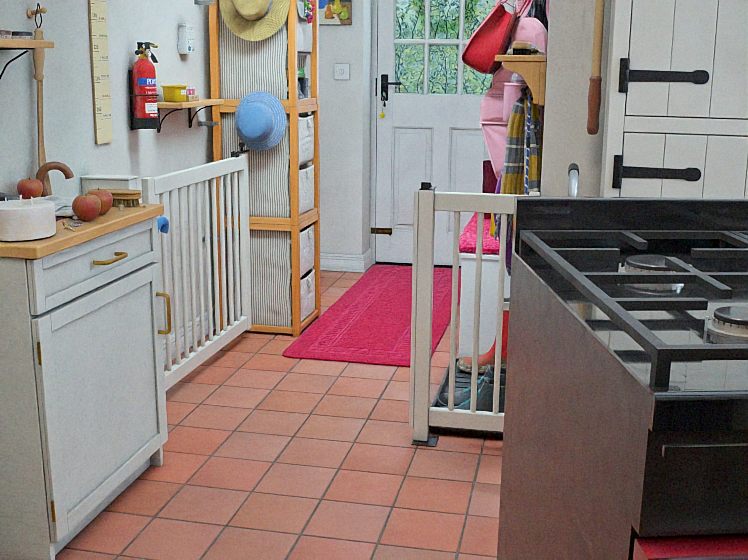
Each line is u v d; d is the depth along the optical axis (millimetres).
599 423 863
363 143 5095
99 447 2265
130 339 2403
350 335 3983
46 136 2680
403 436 2911
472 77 5108
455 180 5250
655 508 746
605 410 844
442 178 5254
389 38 5134
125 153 3179
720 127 2268
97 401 2243
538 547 1115
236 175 3665
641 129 2309
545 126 2618
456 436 2914
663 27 2242
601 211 1256
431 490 2539
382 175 5322
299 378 3443
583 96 2577
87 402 2194
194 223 3822
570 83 2576
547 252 1099
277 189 3855
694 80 2252
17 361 1980
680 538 764
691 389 724
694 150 2293
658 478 740
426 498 2491
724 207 1264
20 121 2545
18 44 2269
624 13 2253
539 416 1113
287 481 2584
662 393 717
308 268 4082
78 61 2830
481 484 2578
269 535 2283
